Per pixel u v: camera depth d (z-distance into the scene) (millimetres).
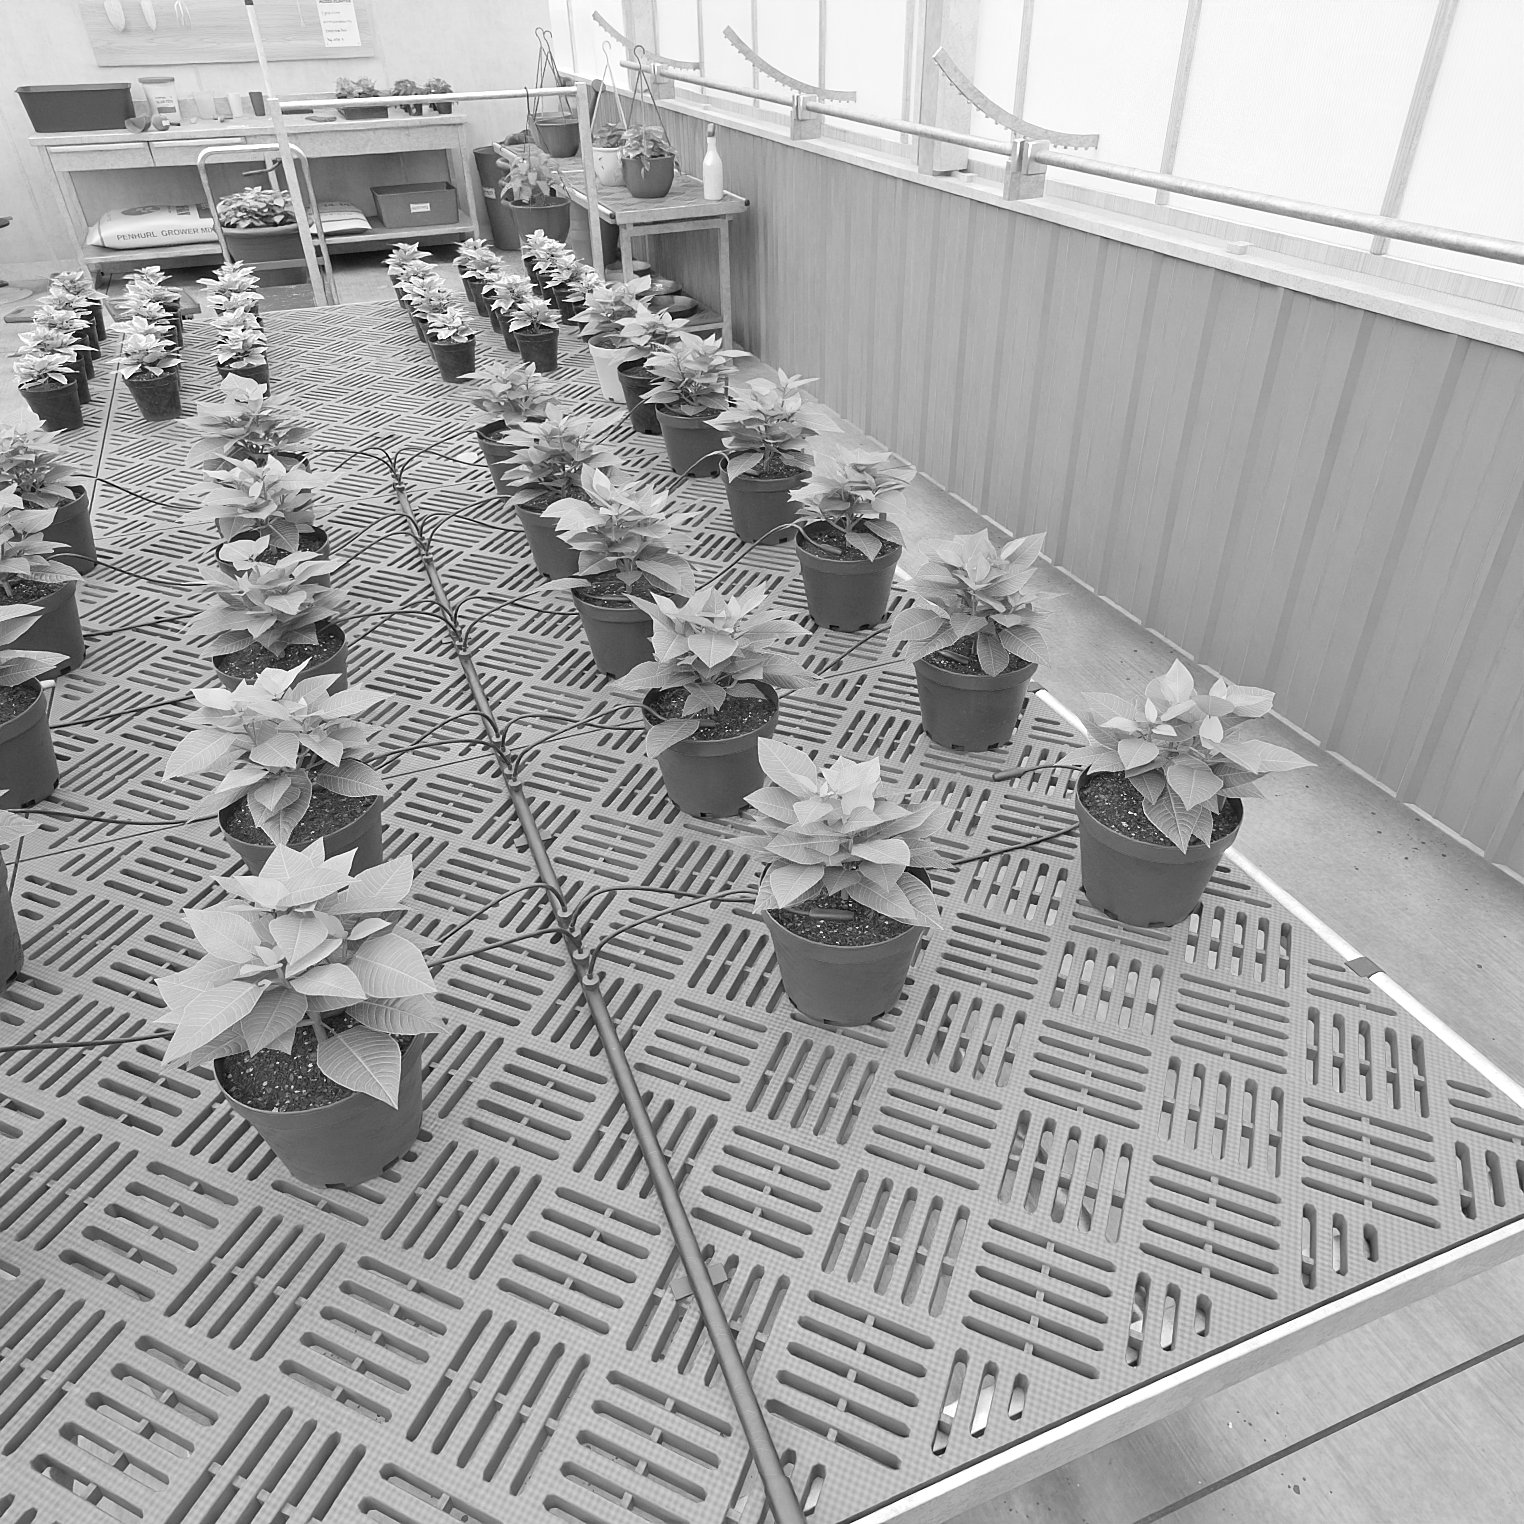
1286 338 2656
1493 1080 1053
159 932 1254
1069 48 3272
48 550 1738
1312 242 2648
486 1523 788
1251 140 2757
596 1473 796
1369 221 2260
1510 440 2223
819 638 1757
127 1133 1039
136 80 7141
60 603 1668
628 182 5160
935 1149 1008
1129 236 3026
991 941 1220
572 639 1775
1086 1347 857
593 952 1217
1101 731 1187
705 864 1324
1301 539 2721
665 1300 894
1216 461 2945
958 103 3701
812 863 1001
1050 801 1403
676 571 1570
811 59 4710
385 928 953
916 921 1010
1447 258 2372
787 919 1078
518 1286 912
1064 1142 1002
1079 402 3388
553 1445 811
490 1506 781
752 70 5222
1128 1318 874
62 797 1466
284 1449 816
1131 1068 1077
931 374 4170
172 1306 910
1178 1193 974
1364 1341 1629
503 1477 796
